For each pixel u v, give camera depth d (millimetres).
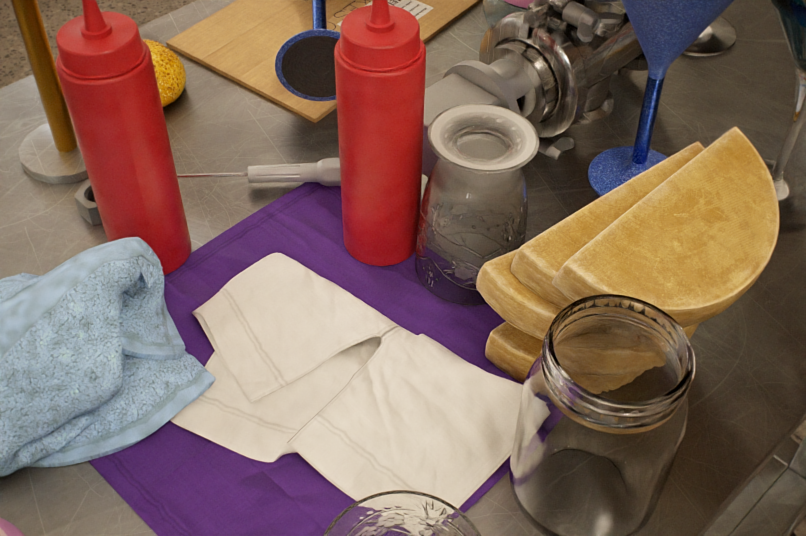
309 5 881
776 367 614
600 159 743
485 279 553
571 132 770
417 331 627
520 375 594
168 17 871
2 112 774
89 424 562
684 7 581
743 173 527
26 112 774
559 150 746
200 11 879
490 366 609
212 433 568
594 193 722
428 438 561
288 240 681
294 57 747
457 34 861
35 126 763
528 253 523
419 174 626
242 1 884
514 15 708
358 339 602
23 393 526
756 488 1151
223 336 608
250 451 560
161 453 561
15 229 684
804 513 1220
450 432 563
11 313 533
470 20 877
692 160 526
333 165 707
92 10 536
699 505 546
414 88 569
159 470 553
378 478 549
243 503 540
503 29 713
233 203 707
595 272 488
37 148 732
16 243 675
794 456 1158
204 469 554
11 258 665
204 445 565
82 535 526
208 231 687
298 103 782
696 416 587
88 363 531
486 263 550
